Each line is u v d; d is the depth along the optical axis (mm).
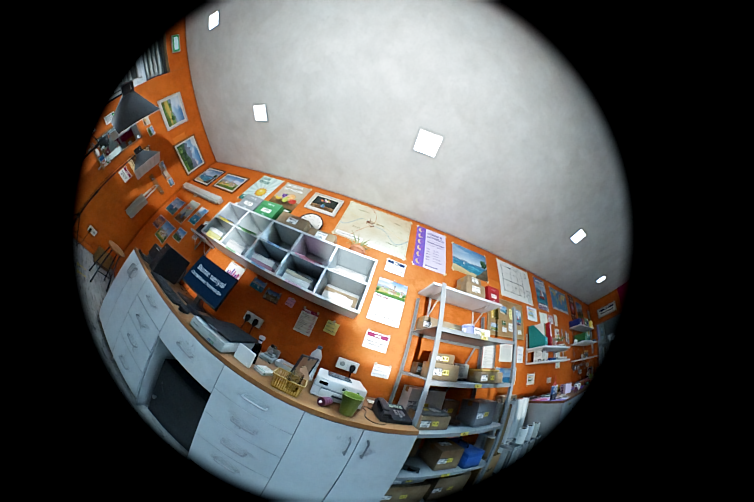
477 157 1156
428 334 1142
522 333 1175
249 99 1359
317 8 490
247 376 494
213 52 777
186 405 309
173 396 303
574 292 1452
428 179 1548
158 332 447
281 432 355
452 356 815
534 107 560
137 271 585
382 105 1148
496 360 1026
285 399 467
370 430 415
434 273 1606
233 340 633
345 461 290
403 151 1425
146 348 350
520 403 517
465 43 486
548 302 1441
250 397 434
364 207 2064
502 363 996
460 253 1813
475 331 919
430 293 1356
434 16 394
